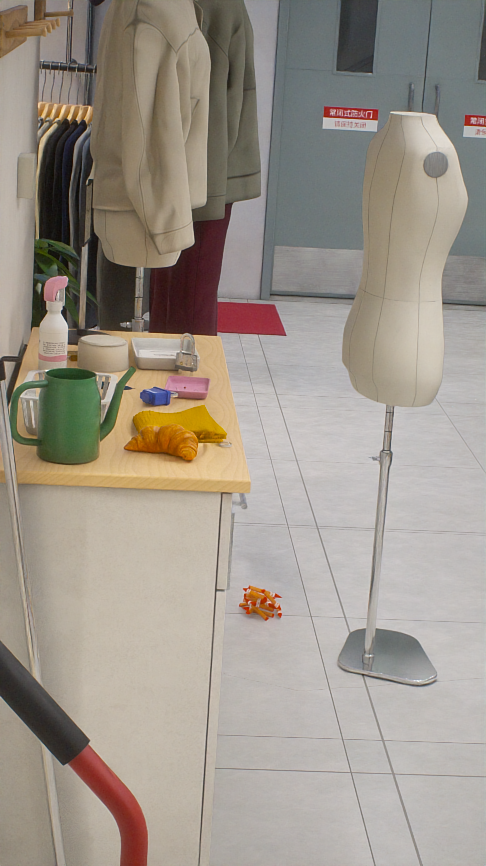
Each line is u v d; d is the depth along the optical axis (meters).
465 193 4.138
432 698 4.365
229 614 4.845
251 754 3.989
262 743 4.049
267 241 9.409
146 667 3.067
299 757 3.989
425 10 9.286
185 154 4.111
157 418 3.258
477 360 8.326
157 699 3.084
